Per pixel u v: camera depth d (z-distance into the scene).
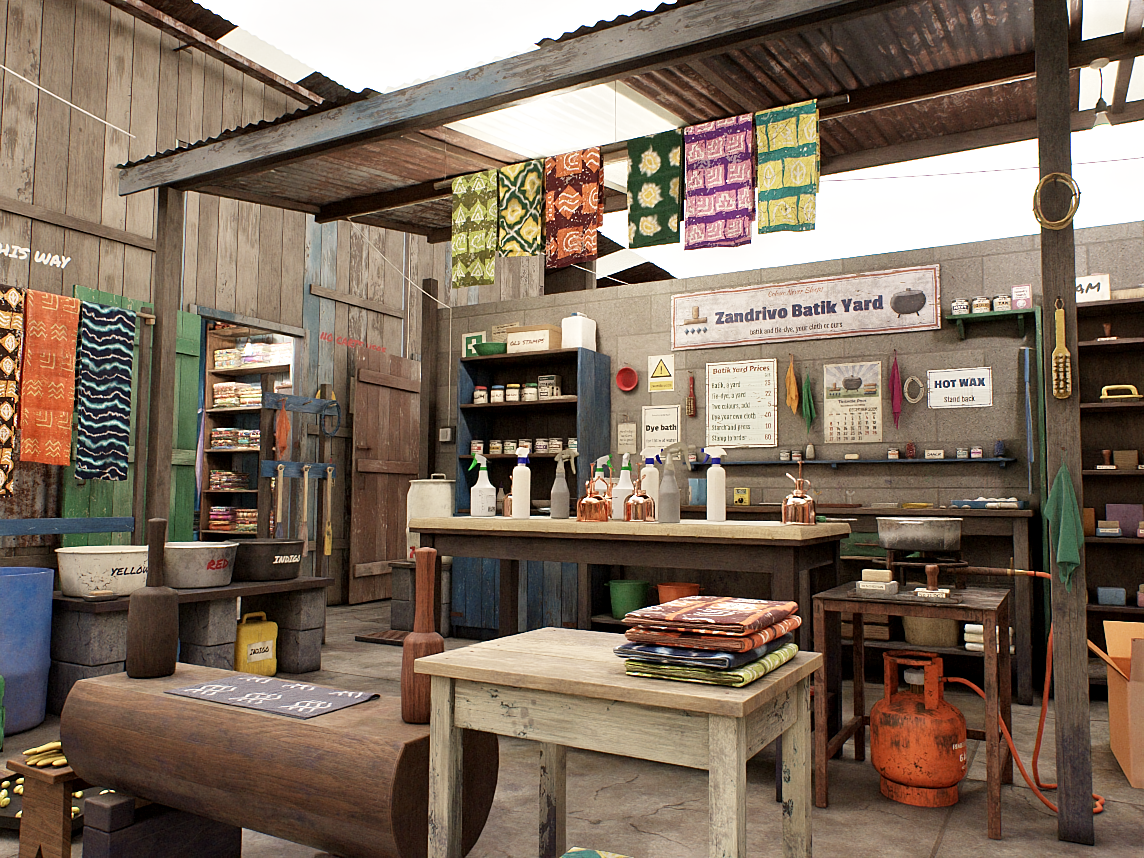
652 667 1.288
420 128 3.620
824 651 2.536
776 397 4.908
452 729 1.410
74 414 5.035
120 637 3.498
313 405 5.138
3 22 4.912
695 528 2.703
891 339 4.627
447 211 5.780
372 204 5.123
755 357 4.992
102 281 5.376
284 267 6.630
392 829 1.444
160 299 4.308
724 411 5.056
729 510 4.481
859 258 4.737
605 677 1.291
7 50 4.927
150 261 5.660
